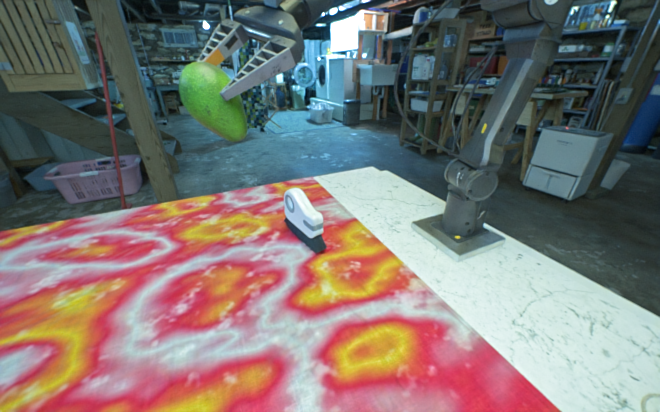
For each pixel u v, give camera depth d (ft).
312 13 1.102
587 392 0.982
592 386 1.001
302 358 1.103
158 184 6.438
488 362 1.082
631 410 0.930
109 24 4.950
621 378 1.025
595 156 6.773
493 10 1.365
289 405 0.950
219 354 1.121
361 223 2.053
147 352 1.132
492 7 1.321
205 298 1.395
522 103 1.418
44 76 6.181
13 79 5.990
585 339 1.172
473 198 1.608
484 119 1.551
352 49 19.274
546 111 9.238
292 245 1.806
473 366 1.068
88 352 1.134
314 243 1.697
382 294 1.410
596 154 6.750
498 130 1.474
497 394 0.976
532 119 8.245
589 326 1.231
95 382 1.025
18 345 1.165
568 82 14.055
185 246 1.805
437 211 2.220
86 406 0.952
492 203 7.464
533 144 10.065
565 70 13.690
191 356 1.114
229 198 2.466
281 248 1.777
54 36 5.967
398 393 0.982
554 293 1.411
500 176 9.286
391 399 0.964
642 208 7.135
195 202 2.398
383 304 1.351
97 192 8.315
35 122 7.637
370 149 12.467
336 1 11.841
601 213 6.912
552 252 5.485
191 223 2.073
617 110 6.901
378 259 1.667
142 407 0.948
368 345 1.152
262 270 1.585
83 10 15.824
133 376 1.044
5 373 1.058
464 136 10.555
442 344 1.154
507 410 0.931
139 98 5.596
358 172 3.058
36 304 1.368
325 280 1.506
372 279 1.510
